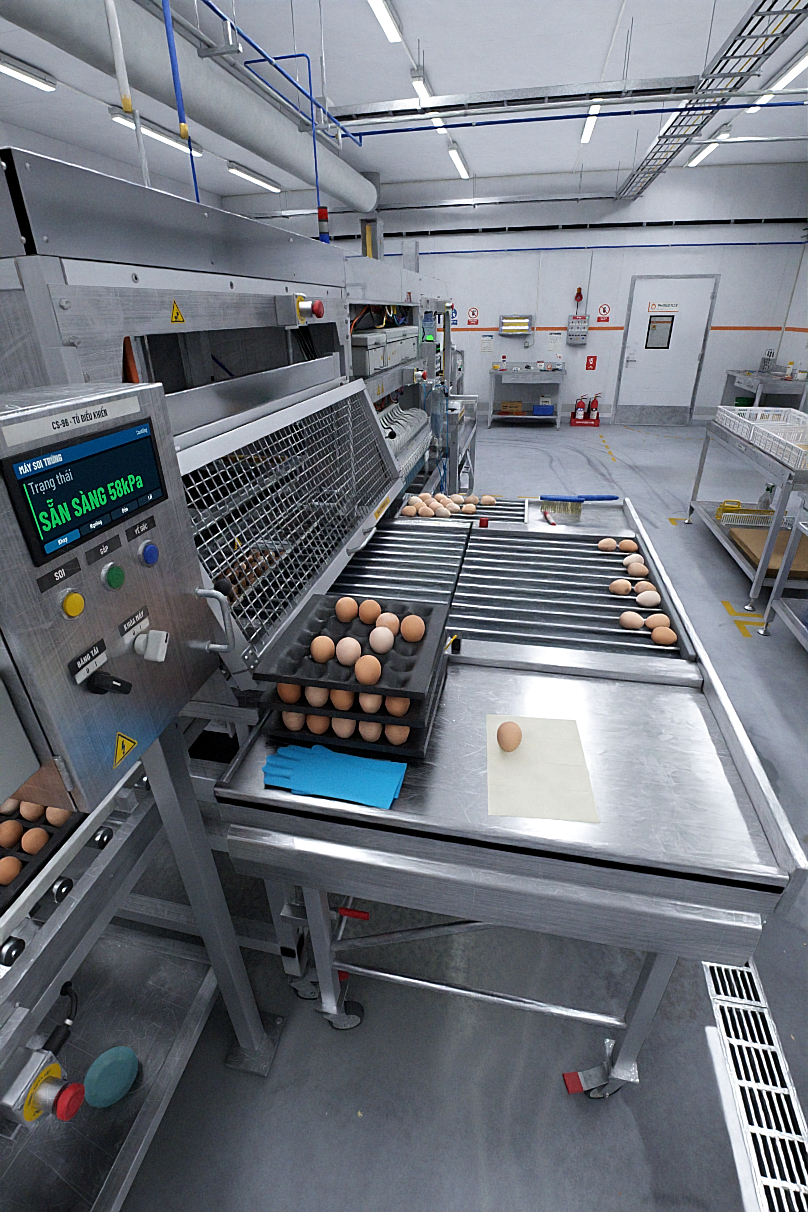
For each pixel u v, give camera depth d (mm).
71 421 569
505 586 1521
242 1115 1323
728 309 8136
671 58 4201
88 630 618
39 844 938
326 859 897
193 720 1325
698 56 4161
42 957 825
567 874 791
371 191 7414
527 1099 1342
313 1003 1550
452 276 8722
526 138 6232
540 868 797
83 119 5204
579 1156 1242
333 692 924
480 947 1683
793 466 3175
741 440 3862
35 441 528
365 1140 1278
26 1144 1111
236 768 923
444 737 988
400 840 834
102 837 1013
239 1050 1432
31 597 539
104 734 656
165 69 3262
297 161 5251
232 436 1151
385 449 2103
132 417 660
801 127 5799
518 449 7691
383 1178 1217
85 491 592
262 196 8750
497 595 1474
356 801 853
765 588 3787
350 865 890
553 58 4209
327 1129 1298
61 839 953
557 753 945
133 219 882
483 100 3986
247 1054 1423
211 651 880
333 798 868
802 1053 1403
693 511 5244
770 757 2364
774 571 3456
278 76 4440
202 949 1480
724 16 3562
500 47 4021
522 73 4483
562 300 8553
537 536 1844
